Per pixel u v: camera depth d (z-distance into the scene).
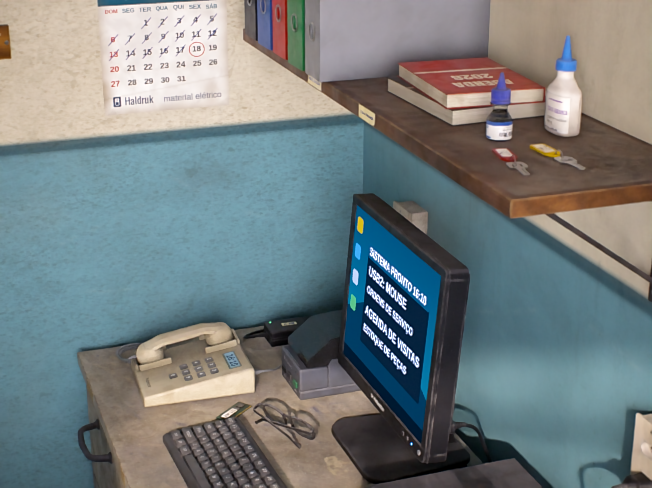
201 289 2.488
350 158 2.503
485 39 1.924
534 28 1.785
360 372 2.071
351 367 2.103
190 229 2.437
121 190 2.362
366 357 2.043
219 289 2.502
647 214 1.568
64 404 2.471
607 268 1.674
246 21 2.193
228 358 2.251
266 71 2.381
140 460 2.008
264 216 2.481
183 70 2.322
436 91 1.649
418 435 1.857
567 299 1.787
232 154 2.414
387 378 1.962
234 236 2.474
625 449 1.685
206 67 2.335
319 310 2.596
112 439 2.072
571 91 1.549
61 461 2.511
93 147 2.315
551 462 1.894
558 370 1.838
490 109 1.633
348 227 2.554
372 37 1.859
